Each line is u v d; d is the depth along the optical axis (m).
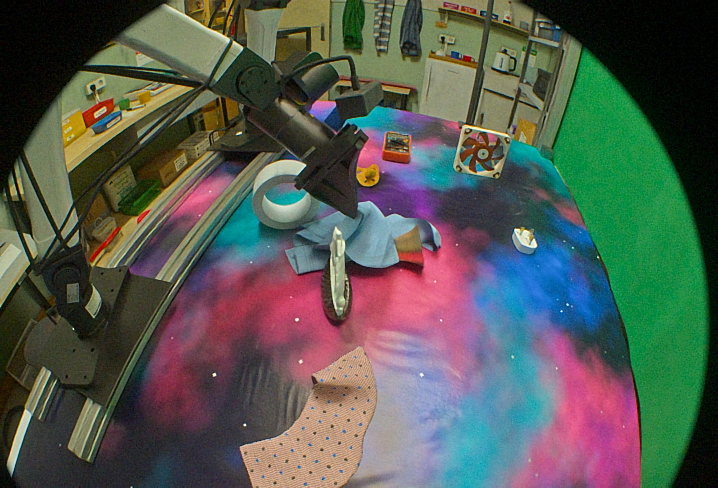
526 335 0.422
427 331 0.421
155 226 0.520
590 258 0.536
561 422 0.346
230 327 0.415
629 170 0.407
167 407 0.347
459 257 0.503
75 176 1.321
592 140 0.553
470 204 0.595
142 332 0.363
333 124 0.339
